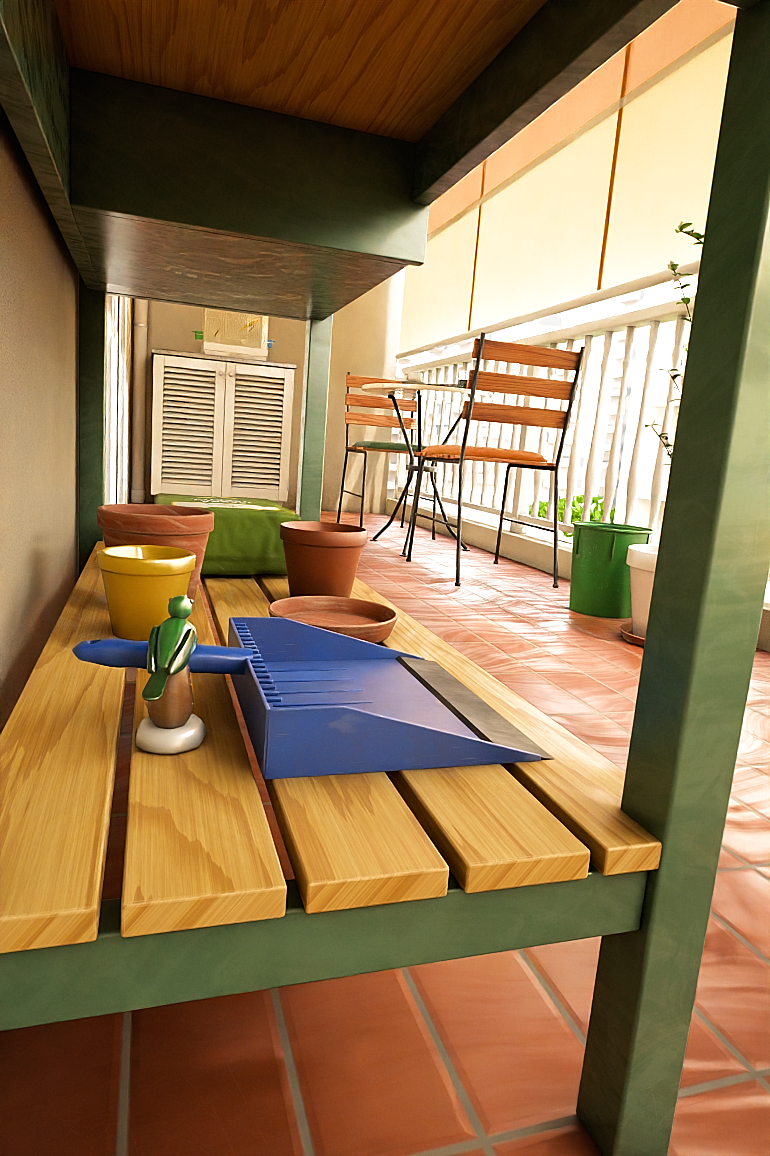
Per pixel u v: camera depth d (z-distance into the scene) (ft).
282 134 2.807
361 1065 1.752
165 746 1.605
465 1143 1.574
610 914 1.425
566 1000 2.017
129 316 13.027
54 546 3.493
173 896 1.125
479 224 11.791
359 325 15.613
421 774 1.619
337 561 3.135
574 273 9.124
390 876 1.231
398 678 2.240
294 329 15.218
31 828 1.282
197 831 1.314
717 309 1.292
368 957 1.272
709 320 1.310
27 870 1.161
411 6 2.059
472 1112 1.650
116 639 1.777
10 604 2.416
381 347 15.850
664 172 7.558
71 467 4.160
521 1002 1.996
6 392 2.281
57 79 2.256
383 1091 1.686
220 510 3.590
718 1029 1.955
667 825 1.394
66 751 1.593
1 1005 1.088
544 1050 1.839
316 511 4.926
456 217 12.699
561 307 9.294
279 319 15.087
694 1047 1.887
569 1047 1.855
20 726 1.704
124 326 12.727
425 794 1.526
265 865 1.226
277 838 2.721
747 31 1.238
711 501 1.297
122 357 12.812
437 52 2.285
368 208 2.958
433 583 8.275
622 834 1.424
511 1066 1.783
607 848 1.371
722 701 1.373
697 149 7.100
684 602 1.357
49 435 3.248
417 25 2.148
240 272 3.506
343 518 14.823
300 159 2.844
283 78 2.526
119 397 12.844
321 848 1.291
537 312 9.872
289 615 2.912
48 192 2.517
